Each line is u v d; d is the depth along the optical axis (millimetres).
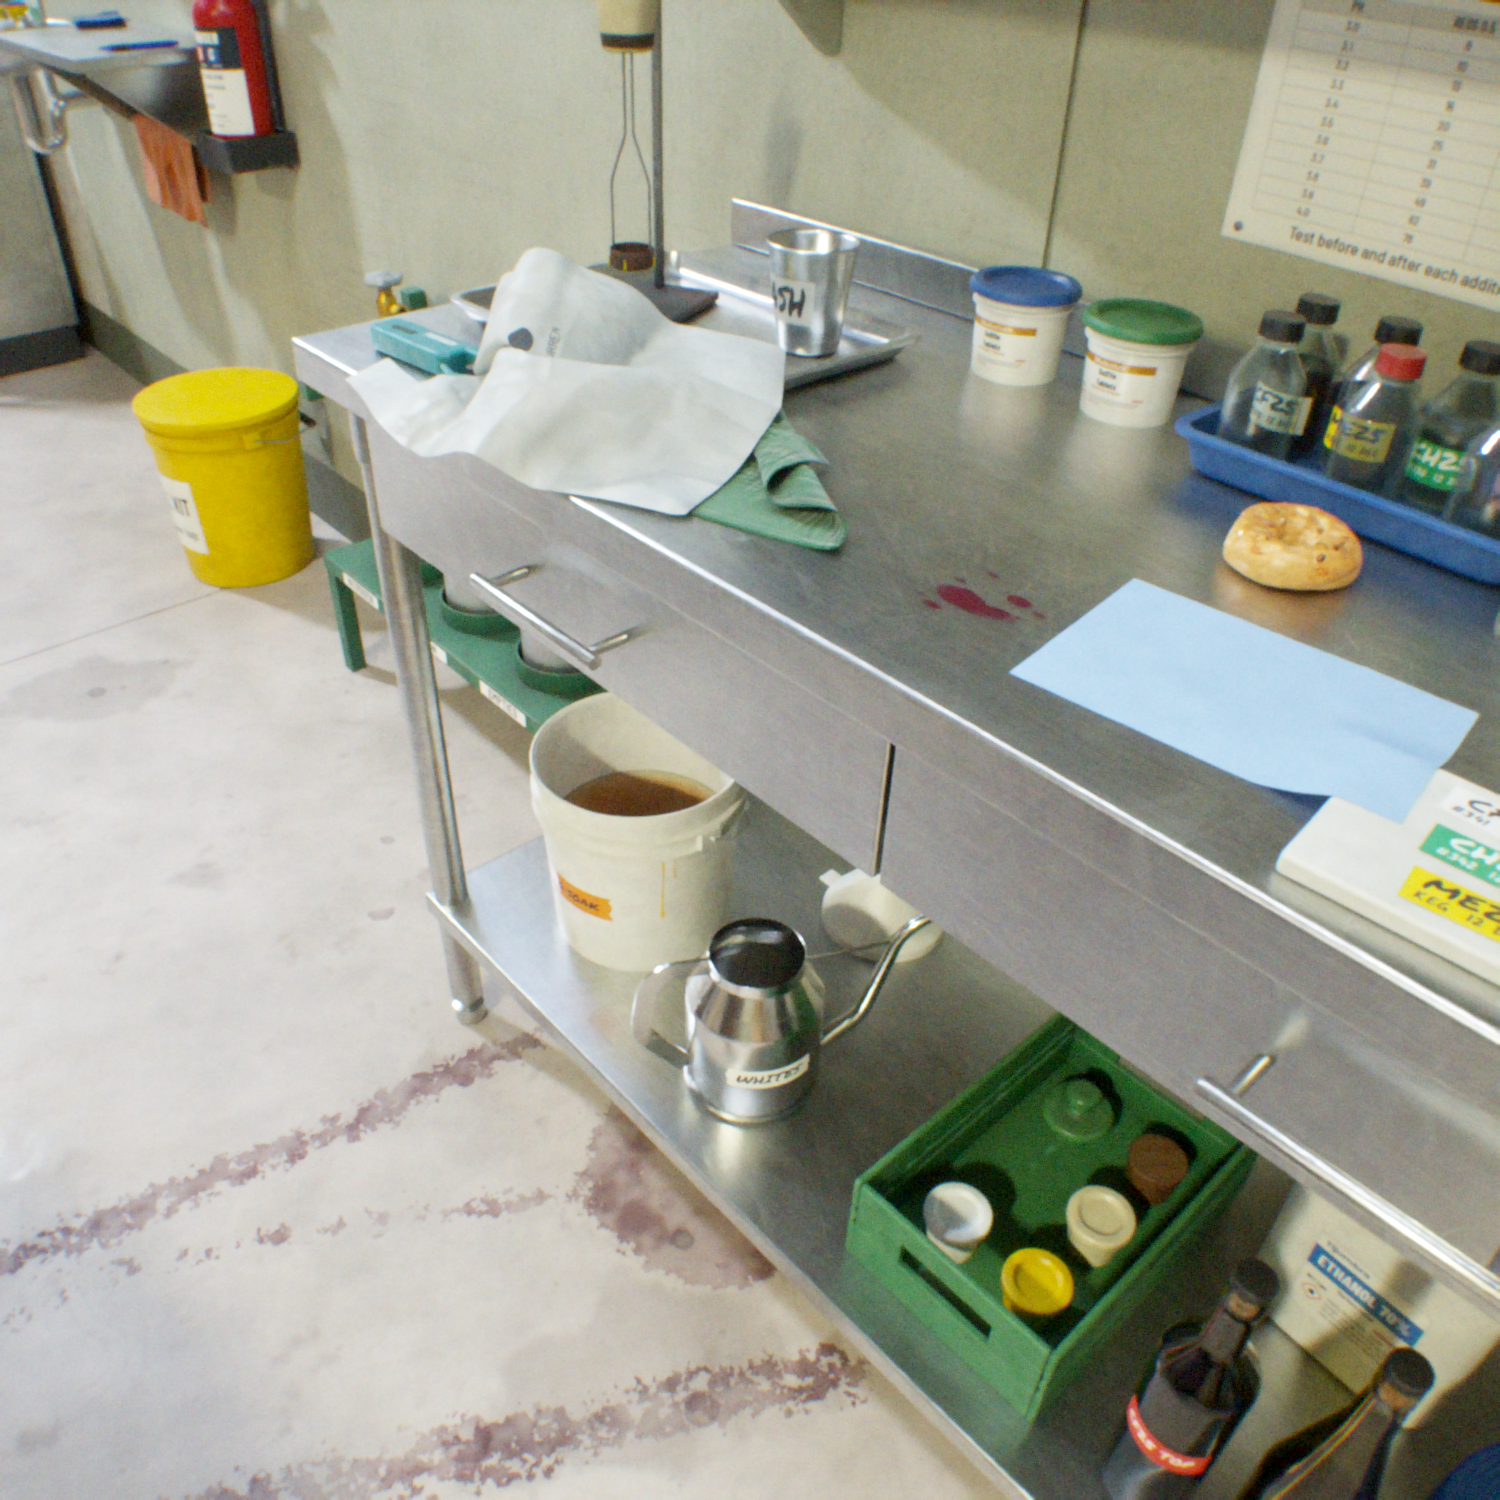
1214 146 965
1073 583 749
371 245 2087
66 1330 1243
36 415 3233
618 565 812
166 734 2091
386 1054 1556
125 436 3125
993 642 690
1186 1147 1207
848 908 1430
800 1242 1124
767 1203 1156
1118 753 608
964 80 1111
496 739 2107
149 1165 1409
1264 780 591
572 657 862
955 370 1052
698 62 1351
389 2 1760
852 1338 1069
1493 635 716
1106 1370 1031
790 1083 1205
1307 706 645
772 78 1281
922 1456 1176
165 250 2872
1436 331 895
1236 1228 1144
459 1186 1405
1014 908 679
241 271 2566
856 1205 1071
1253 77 921
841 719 730
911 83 1155
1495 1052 467
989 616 713
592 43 1468
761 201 1364
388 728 2124
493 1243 1348
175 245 2808
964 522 812
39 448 3056
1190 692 653
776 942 1262
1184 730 625
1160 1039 633
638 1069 1280
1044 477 875
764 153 1332
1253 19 903
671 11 1350
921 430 939
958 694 646
